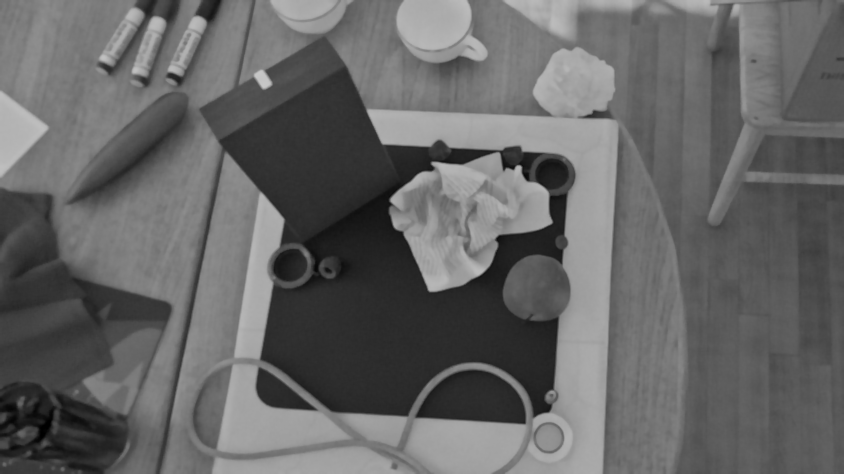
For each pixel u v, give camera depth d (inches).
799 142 74.08
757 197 72.61
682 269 70.81
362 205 39.64
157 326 39.06
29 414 31.65
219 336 38.98
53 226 40.76
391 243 39.12
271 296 38.46
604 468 36.89
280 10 42.54
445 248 37.76
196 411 37.96
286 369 37.44
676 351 38.38
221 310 39.35
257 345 37.93
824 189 72.72
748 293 70.08
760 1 43.99
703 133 74.51
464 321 37.95
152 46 42.99
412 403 36.89
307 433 36.72
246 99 30.39
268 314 38.21
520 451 35.79
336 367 37.43
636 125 74.86
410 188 38.23
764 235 71.57
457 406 36.81
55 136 42.20
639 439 37.23
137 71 42.48
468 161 40.29
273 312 38.23
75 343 38.81
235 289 39.64
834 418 66.90
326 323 38.04
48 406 32.51
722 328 69.24
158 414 37.95
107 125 42.33
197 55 43.44
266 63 43.22
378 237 39.22
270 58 43.31
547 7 78.65
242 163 31.71
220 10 44.22
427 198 38.92
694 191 72.88
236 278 39.80
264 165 32.62
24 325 38.22
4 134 42.26
